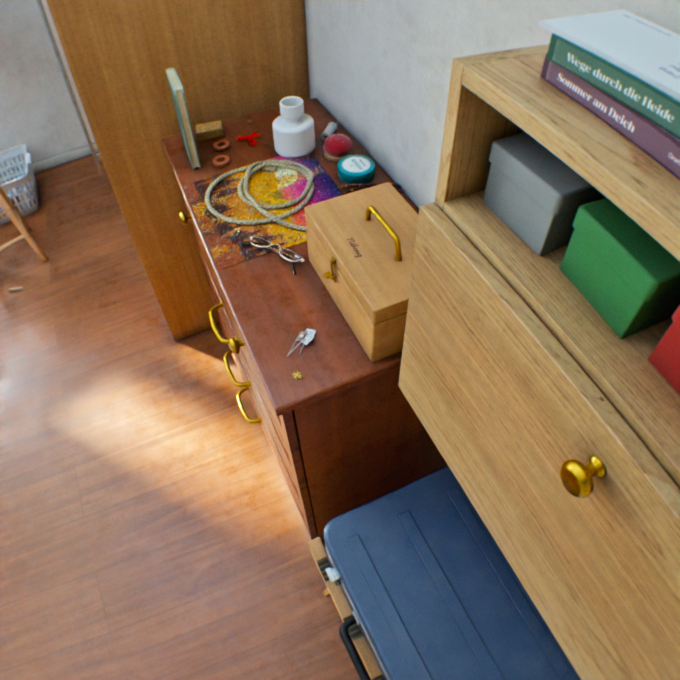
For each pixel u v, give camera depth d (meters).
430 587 0.898
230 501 1.571
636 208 0.315
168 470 1.634
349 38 1.102
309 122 1.177
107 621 1.334
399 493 1.013
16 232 2.408
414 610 0.874
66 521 1.517
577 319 0.441
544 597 0.587
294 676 1.259
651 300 0.392
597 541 0.446
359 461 1.128
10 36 2.178
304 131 1.168
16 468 1.626
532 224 0.481
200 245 1.415
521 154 0.469
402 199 0.913
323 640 1.318
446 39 0.792
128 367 1.888
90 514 1.535
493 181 0.510
